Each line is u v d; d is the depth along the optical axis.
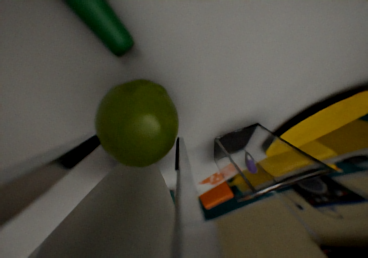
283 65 0.114
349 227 1.207
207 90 0.105
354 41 0.124
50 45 0.060
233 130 0.177
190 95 0.102
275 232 1.454
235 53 0.088
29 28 0.056
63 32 0.058
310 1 0.084
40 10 0.054
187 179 0.051
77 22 0.057
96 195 0.086
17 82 0.067
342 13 0.099
